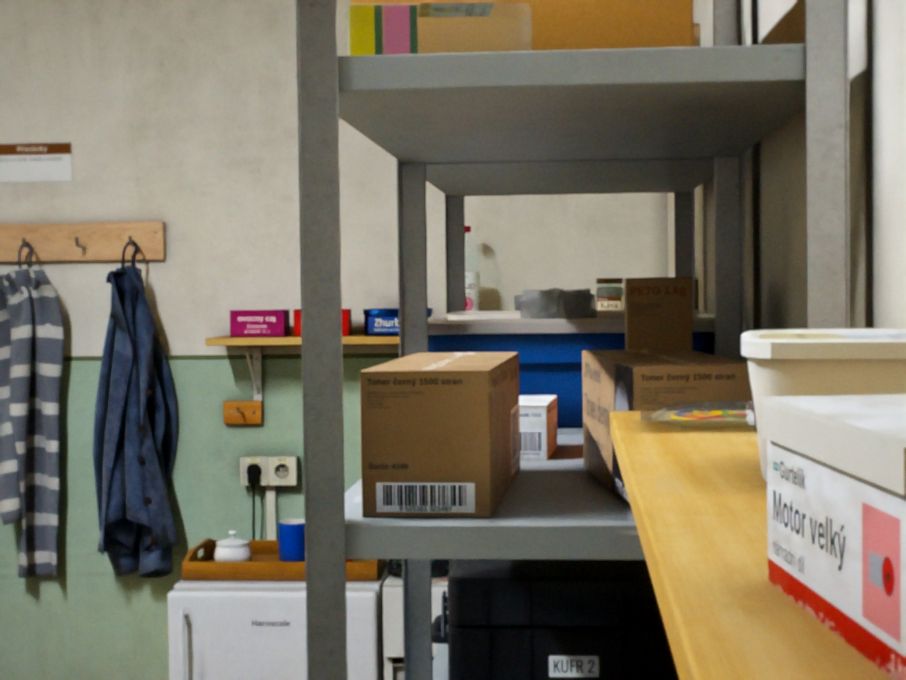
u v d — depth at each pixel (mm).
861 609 416
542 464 1693
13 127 3926
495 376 1361
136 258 3893
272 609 3379
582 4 1496
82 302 3929
